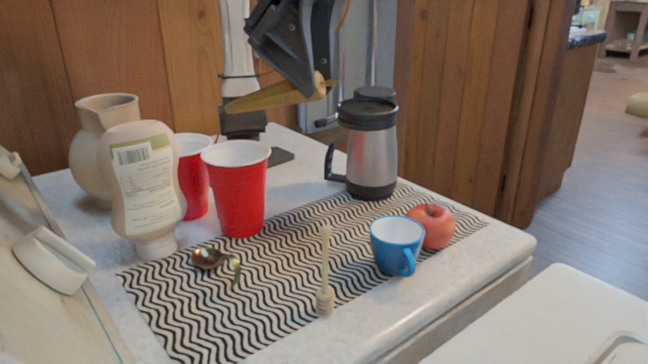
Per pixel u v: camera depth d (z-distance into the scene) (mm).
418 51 2604
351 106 677
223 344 485
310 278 587
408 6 1421
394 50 1441
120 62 971
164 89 1047
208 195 737
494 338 495
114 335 442
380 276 591
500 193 2547
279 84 511
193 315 525
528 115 2252
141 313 528
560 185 2923
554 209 2669
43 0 856
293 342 490
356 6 1244
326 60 516
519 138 2319
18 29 846
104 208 754
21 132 898
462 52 2398
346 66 1287
